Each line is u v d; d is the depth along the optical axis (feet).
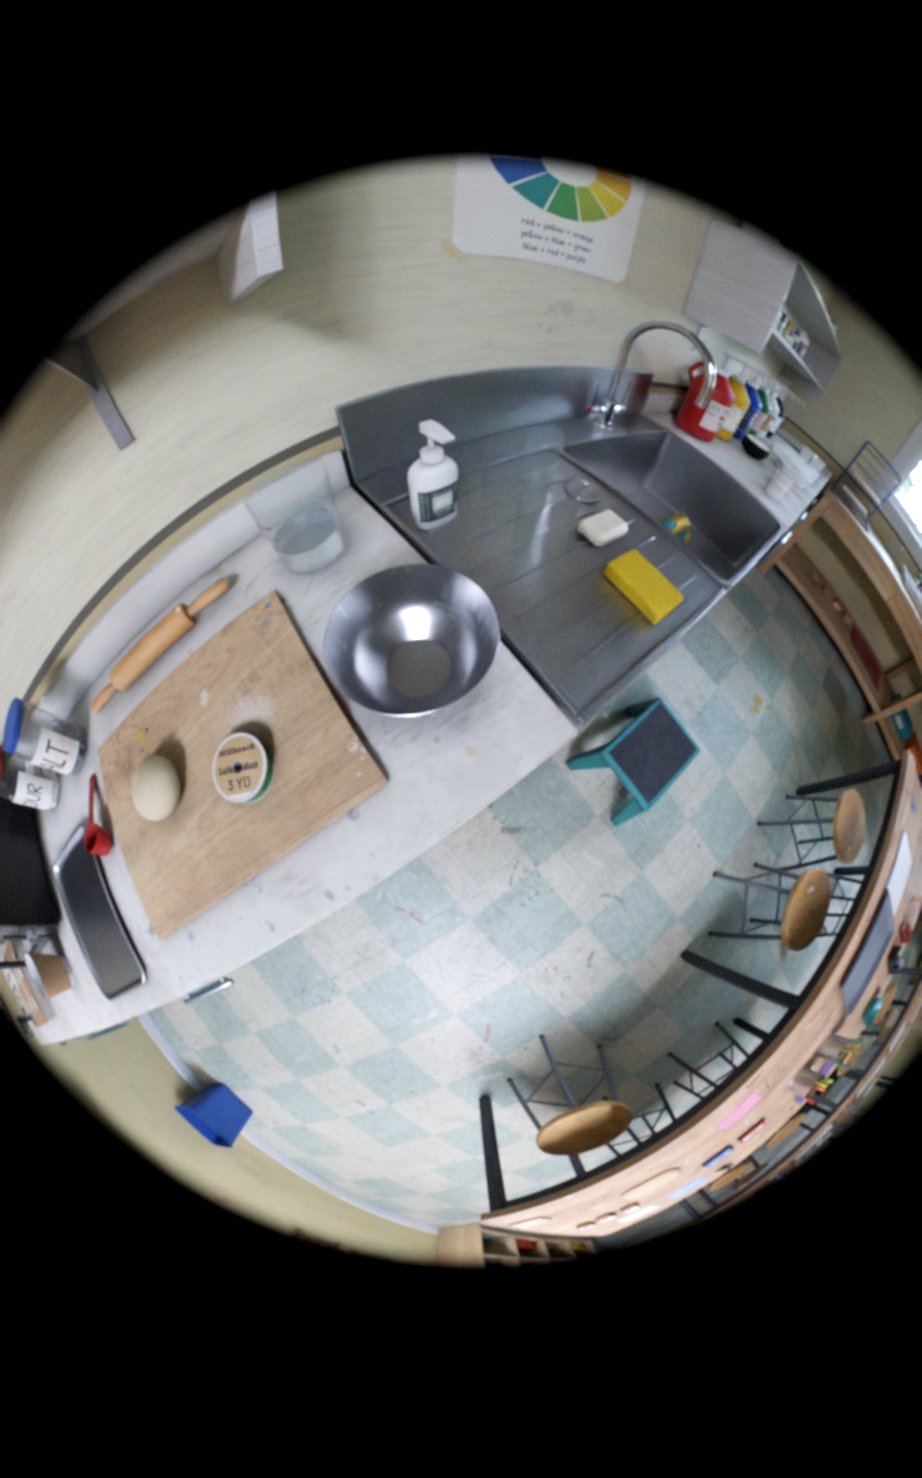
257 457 1.190
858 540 3.085
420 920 3.507
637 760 3.393
